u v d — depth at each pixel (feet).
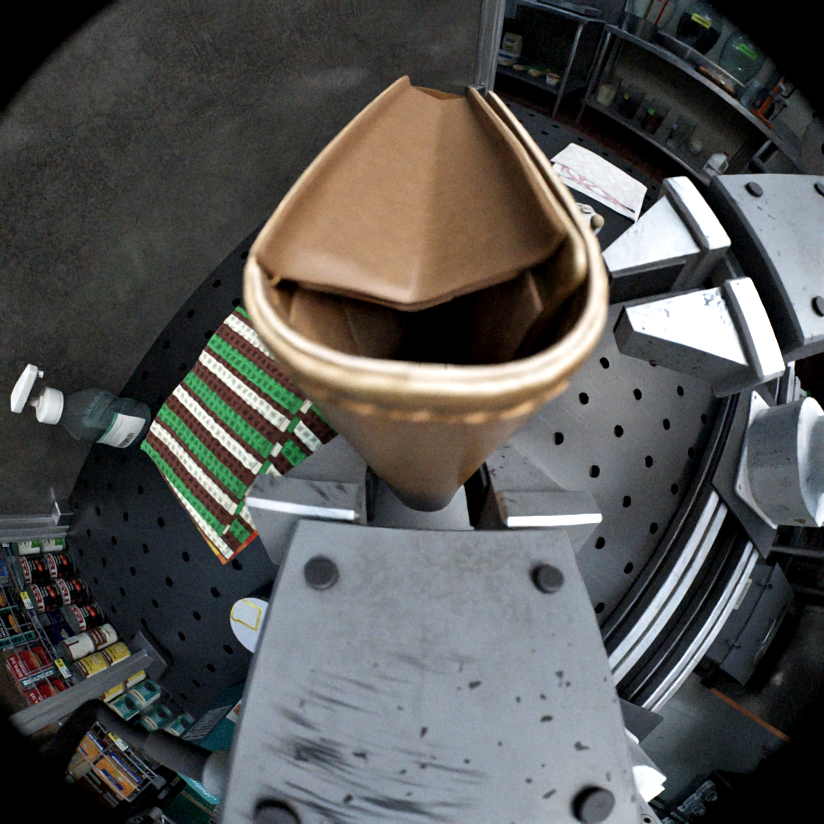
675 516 0.793
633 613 0.669
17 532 0.560
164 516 0.878
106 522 0.877
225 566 0.840
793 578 2.100
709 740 1.983
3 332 0.381
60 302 0.544
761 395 0.708
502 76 5.633
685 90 2.830
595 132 4.941
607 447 0.863
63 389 0.701
